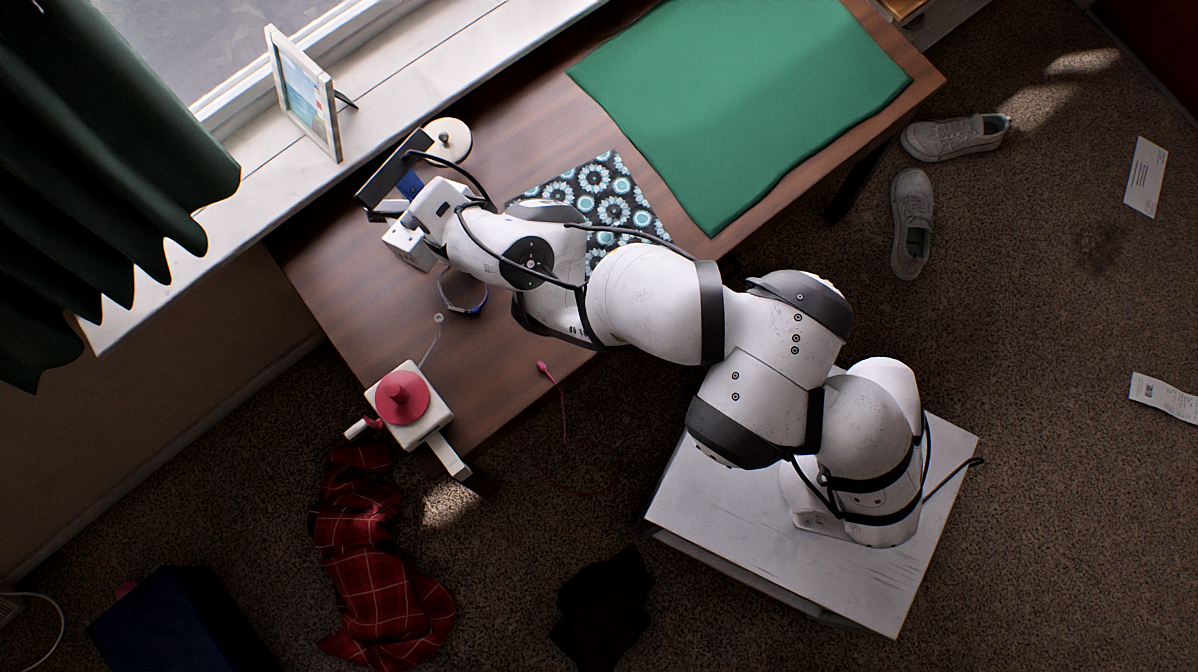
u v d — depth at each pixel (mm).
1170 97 2294
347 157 1354
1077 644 1858
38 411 1408
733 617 1873
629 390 2015
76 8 789
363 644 1816
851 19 1544
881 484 969
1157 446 1998
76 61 849
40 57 827
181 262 1298
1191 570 1908
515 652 1841
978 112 2252
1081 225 2165
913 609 1882
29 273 1010
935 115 2244
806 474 1319
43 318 1108
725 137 1467
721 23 1534
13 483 1520
